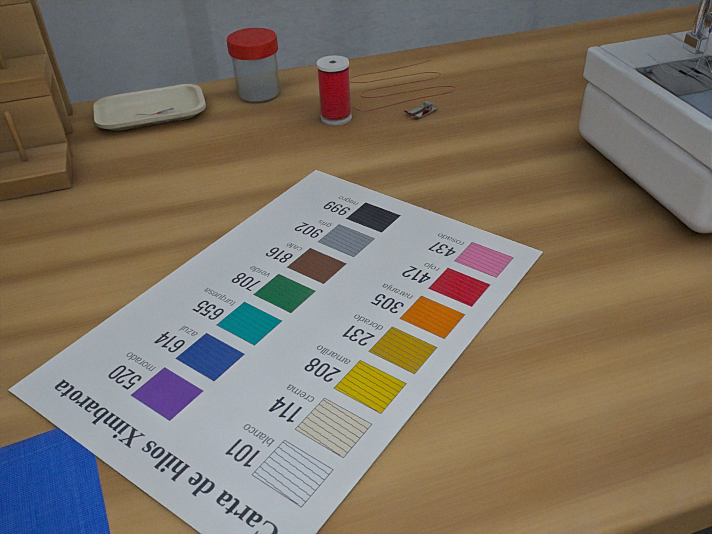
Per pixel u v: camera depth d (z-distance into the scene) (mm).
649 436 376
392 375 414
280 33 893
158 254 514
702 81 513
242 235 527
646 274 480
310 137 645
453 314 453
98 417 396
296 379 414
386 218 539
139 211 559
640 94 518
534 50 786
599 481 356
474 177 583
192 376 418
